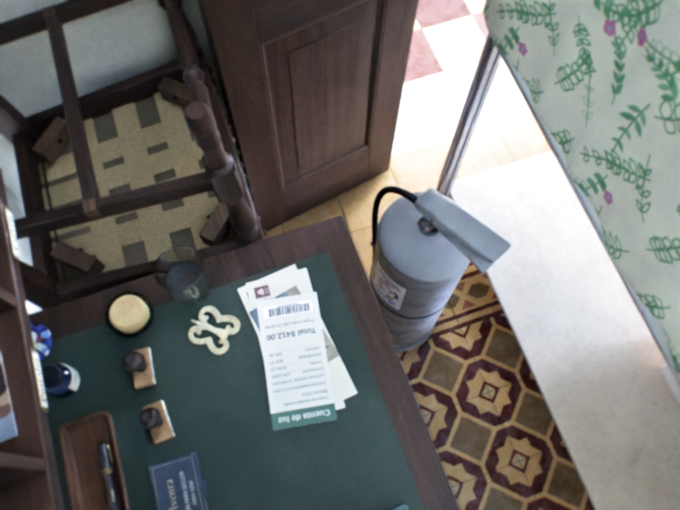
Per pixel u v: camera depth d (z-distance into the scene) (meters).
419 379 1.751
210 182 0.876
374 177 1.984
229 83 1.222
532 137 2.047
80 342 1.002
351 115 1.576
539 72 1.001
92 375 0.983
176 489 0.908
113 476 0.925
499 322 1.815
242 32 1.121
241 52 1.164
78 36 1.155
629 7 0.755
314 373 0.985
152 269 1.083
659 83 0.743
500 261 1.640
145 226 1.167
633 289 0.920
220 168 0.860
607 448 1.471
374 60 1.426
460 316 1.820
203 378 0.984
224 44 1.123
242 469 0.936
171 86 1.231
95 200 0.887
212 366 0.991
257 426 0.959
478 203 1.701
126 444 0.946
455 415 1.716
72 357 0.993
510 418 1.716
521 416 1.718
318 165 1.724
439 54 2.164
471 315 1.821
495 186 1.721
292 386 0.977
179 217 1.172
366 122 1.661
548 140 1.064
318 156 1.668
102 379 0.981
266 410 0.968
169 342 1.004
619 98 0.815
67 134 1.221
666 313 0.876
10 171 1.432
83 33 1.152
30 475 0.498
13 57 1.146
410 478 0.935
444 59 2.157
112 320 0.980
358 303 1.034
